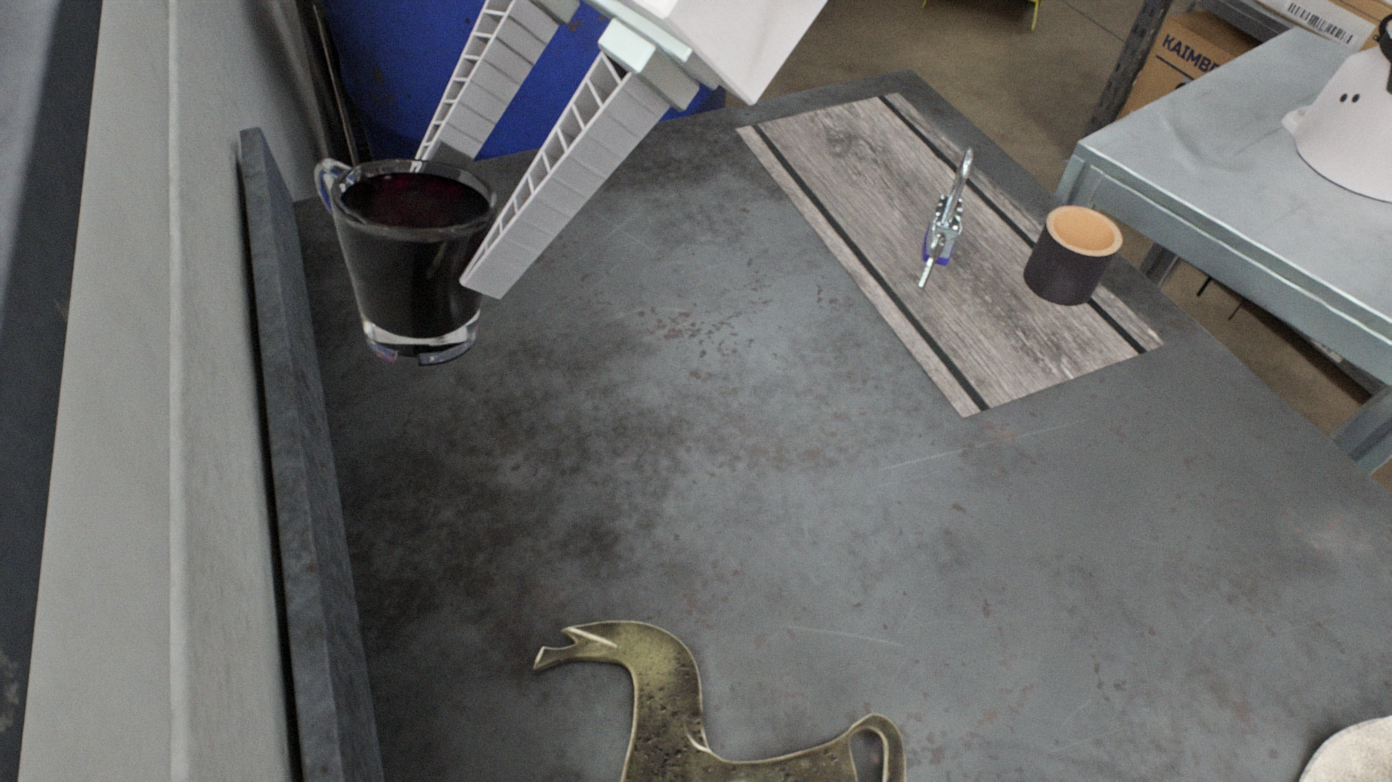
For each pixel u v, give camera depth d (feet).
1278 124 2.785
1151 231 2.629
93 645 0.723
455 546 1.523
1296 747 1.320
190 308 1.295
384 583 1.472
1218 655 1.417
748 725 1.324
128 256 1.097
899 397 1.781
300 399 1.495
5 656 0.425
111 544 0.811
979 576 1.506
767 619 1.443
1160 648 1.423
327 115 5.819
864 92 2.601
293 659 1.149
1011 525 1.578
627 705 1.341
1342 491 1.645
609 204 2.200
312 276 1.992
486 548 1.522
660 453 1.671
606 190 2.240
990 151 2.401
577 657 1.369
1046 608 1.467
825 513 1.586
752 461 1.663
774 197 2.236
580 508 1.582
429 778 1.262
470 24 2.884
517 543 1.530
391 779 1.260
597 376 1.802
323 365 1.806
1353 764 1.281
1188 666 1.403
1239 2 5.610
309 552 1.256
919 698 1.358
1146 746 1.316
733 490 1.616
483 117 1.088
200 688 0.911
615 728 1.317
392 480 1.615
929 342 1.885
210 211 1.612
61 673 0.664
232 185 1.890
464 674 1.368
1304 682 1.389
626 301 1.958
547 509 1.579
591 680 1.366
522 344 1.860
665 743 1.260
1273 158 2.651
